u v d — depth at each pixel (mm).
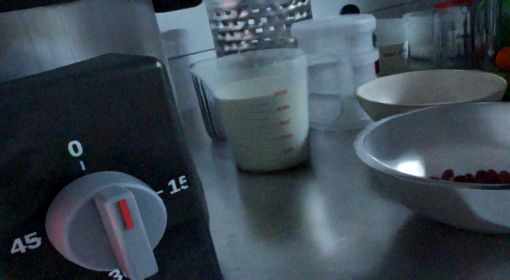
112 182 165
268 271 316
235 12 581
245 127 446
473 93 500
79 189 163
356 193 401
